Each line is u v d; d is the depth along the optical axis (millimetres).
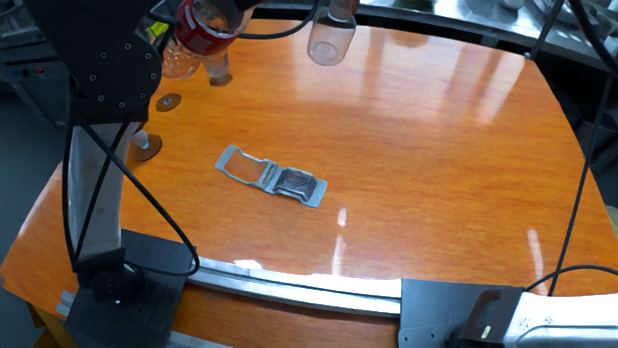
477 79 790
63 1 127
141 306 387
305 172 566
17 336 1012
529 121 694
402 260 490
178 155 624
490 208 544
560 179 584
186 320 430
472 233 515
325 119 681
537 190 567
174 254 447
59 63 1136
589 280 443
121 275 338
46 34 131
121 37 169
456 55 862
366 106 707
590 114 1327
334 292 429
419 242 508
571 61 1635
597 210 533
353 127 666
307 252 501
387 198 561
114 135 229
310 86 751
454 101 727
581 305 178
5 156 1699
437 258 490
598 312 160
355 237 516
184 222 531
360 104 711
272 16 1882
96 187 233
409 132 659
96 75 172
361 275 477
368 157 617
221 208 549
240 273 438
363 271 481
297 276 437
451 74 798
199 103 721
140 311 388
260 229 525
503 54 889
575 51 894
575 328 170
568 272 457
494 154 625
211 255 495
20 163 1654
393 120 681
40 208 541
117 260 317
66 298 397
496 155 623
